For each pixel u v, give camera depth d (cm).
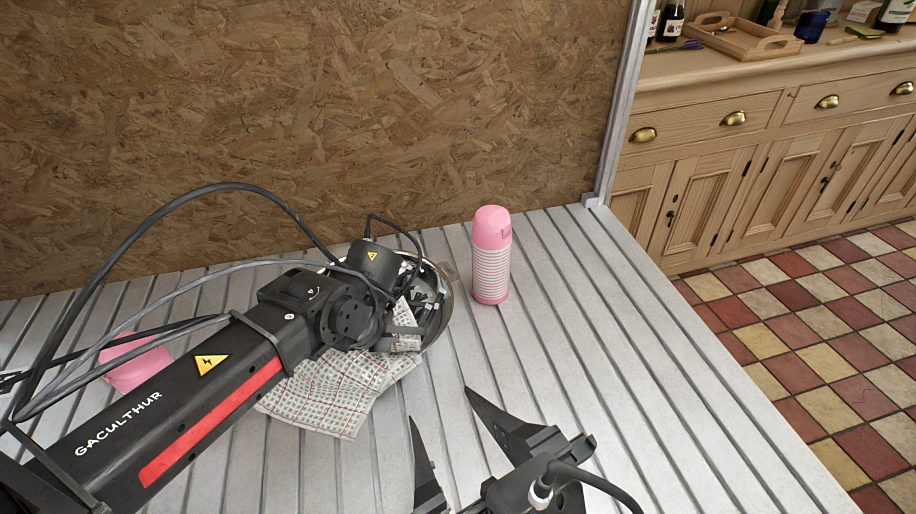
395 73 78.4
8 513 27.6
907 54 159.2
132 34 65.9
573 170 101.5
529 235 99.4
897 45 151.5
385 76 78.3
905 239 220.6
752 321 185.7
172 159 78.9
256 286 89.9
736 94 148.6
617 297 85.2
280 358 37.0
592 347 76.9
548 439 32.8
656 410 68.1
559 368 74.0
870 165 195.4
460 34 76.8
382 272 49.6
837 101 161.6
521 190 101.7
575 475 19.8
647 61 143.8
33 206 78.4
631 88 88.1
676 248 194.1
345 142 84.4
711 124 153.9
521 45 80.4
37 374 26.5
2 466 25.2
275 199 33.7
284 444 65.7
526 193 102.6
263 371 35.9
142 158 77.6
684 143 156.5
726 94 147.4
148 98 71.8
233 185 30.7
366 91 79.2
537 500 21.8
